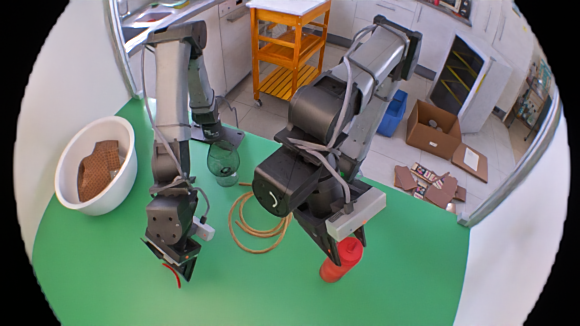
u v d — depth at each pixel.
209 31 1.410
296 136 0.326
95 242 0.538
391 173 1.713
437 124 1.946
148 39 0.349
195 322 0.467
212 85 1.718
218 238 0.591
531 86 1.641
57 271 0.445
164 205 0.357
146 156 0.719
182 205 0.379
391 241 0.606
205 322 0.470
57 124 0.554
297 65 1.571
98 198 0.479
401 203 0.672
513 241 0.379
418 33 0.346
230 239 0.592
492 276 0.408
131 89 0.846
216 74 1.704
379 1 2.068
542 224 0.276
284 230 0.600
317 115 0.286
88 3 0.428
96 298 0.445
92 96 0.683
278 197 0.305
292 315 0.496
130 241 0.559
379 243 0.603
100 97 0.724
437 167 1.771
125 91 0.839
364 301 0.518
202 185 0.674
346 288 0.536
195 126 0.781
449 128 1.916
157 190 0.385
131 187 0.615
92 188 0.547
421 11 1.930
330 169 0.303
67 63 0.495
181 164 0.404
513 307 0.256
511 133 2.166
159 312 0.466
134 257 0.536
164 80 0.374
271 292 0.525
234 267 0.553
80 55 0.541
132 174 0.600
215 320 0.476
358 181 0.695
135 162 0.620
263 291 0.525
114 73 0.743
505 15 1.295
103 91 0.727
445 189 1.562
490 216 0.534
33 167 0.464
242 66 1.996
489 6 1.383
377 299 0.520
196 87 0.551
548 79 1.535
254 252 0.571
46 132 0.506
